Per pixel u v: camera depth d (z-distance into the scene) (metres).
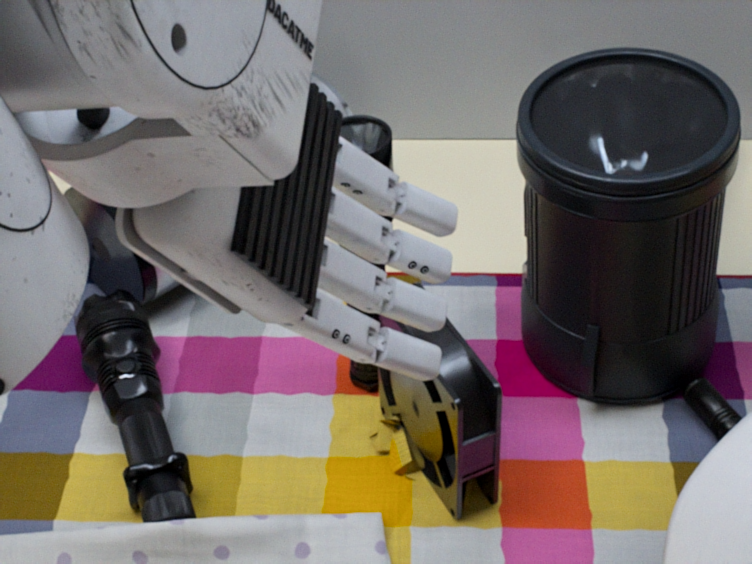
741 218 0.913
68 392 0.811
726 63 0.936
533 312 0.785
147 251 0.421
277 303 0.456
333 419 0.788
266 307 0.456
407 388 0.731
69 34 0.290
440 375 0.683
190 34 0.310
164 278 0.829
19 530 0.735
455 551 0.716
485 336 0.835
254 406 0.798
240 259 0.426
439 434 0.707
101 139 0.359
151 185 0.377
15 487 0.758
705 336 0.775
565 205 0.696
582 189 0.684
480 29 0.927
